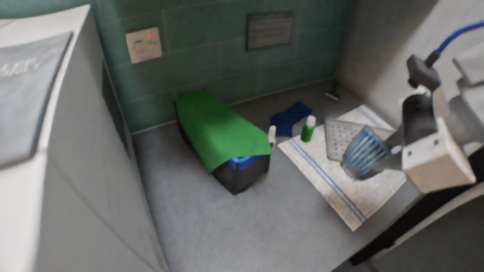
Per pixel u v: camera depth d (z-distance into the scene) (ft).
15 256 0.219
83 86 0.773
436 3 1.664
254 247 1.547
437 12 1.678
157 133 2.357
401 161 0.859
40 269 0.227
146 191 1.859
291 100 2.798
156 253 1.168
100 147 0.813
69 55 0.655
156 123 2.406
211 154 1.737
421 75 0.629
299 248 1.533
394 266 3.849
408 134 0.757
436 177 0.689
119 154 1.204
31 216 0.258
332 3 2.347
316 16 2.388
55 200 0.330
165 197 1.827
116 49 1.715
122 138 1.528
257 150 1.625
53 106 0.445
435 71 0.646
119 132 1.447
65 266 0.279
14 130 0.352
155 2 1.614
